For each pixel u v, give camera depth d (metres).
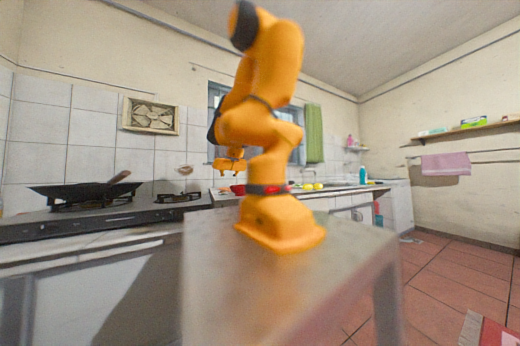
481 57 1.224
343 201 0.985
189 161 1.030
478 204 1.231
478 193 1.231
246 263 0.185
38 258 0.344
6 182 0.661
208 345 0.096
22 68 0.710
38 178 0.705
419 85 1.576
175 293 0.487
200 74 1.117
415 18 1.091
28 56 0.722
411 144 1.633
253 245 0.232
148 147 0.922
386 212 1.370
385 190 1.379
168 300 0.477
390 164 1.815
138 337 0.435
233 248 0.223
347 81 1.826
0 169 0.644
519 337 0.544
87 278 0.395
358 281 0.175
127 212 0.518
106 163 0.824
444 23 1.130
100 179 0.808
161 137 0.959
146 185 0.904
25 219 0.425
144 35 0.961
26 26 0.725
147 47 0.964
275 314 0.117
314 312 0.122
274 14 1.053
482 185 1.214
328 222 0.338
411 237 1.404
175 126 0.951
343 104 2.022
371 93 2.030
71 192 0.490
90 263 0.395
